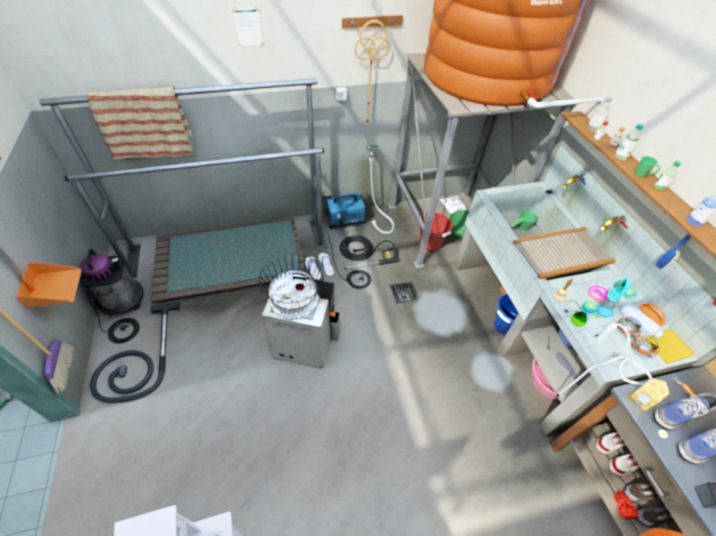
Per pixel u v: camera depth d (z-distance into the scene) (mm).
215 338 2980
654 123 2116
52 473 2373
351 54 2852
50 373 2262
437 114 3384
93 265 2764
